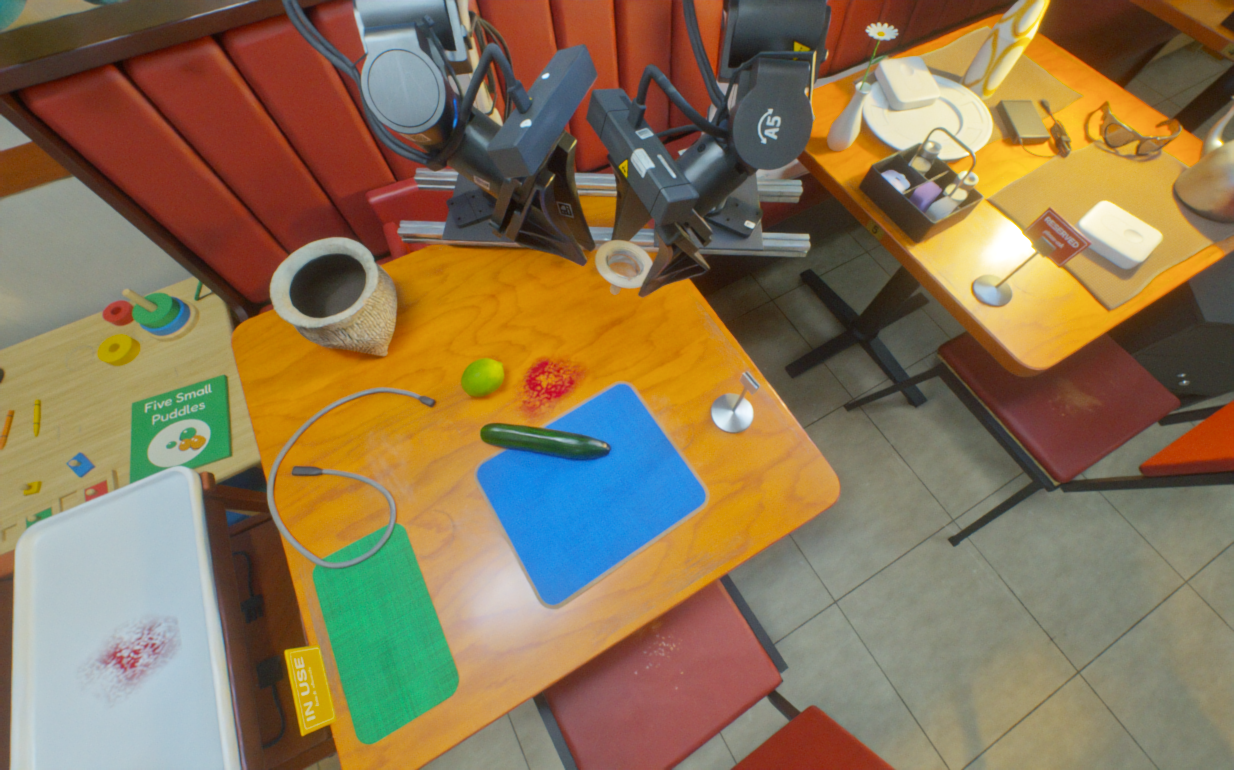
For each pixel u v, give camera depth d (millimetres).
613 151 378
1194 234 896
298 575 653
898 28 1546
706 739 823
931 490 1453
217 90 849
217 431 988
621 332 811
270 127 930
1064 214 917
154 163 882
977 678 1252
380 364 785
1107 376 1105
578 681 855
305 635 837
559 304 833
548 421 741
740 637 885
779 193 910
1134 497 1446
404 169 1112
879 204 919
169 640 640
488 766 1174
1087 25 1662
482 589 646
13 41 728
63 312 1112
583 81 378
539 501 691
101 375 1052
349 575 651
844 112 928
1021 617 1311
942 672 1257
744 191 893
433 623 627
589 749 815
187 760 587
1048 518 1420
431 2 372
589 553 662
